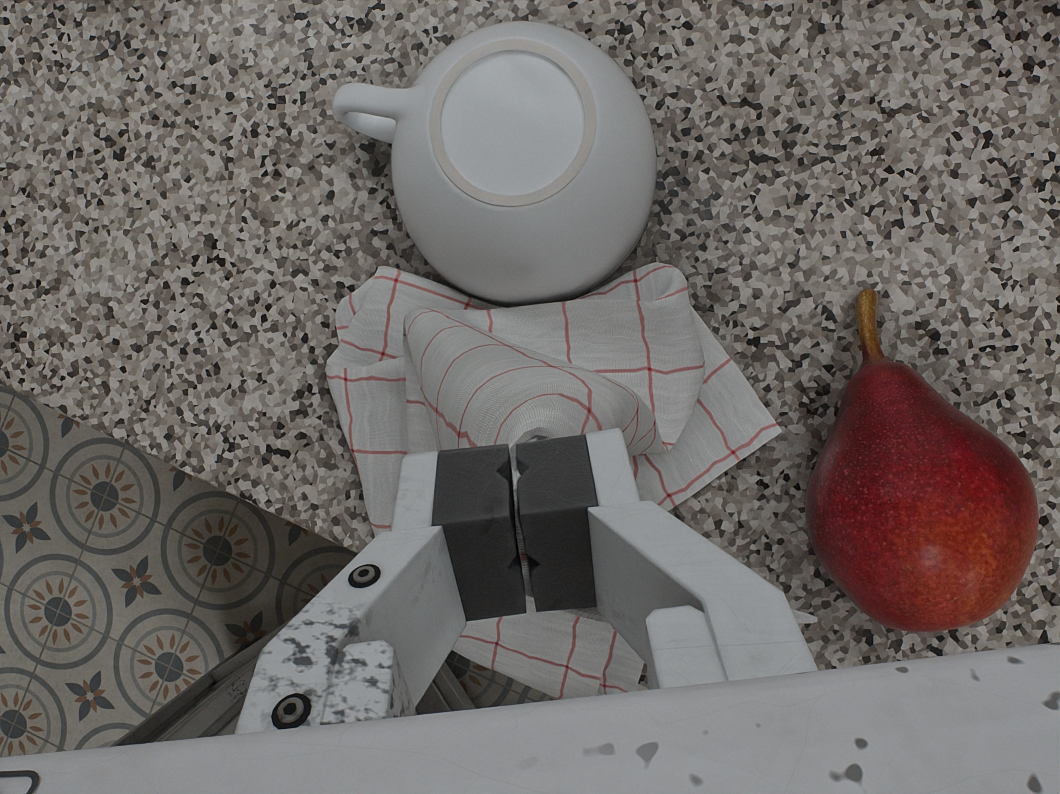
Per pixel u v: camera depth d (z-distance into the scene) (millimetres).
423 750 52
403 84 277
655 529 79
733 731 50
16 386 292
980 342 262
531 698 1187
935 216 263
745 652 64
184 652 1232
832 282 266
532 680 278
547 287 247
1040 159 259
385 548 82
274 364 283
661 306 238
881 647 267
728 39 267
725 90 268
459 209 220
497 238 223
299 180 281
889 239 264
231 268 284
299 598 1214
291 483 284
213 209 284
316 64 280
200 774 53
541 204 214
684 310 239
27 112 290
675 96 269
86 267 289
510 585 92
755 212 268
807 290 267
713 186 269
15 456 1251
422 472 94
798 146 266
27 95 290
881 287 265
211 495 1224
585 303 251
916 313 264
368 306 266
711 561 74
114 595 1241
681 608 69
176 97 285
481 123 216
